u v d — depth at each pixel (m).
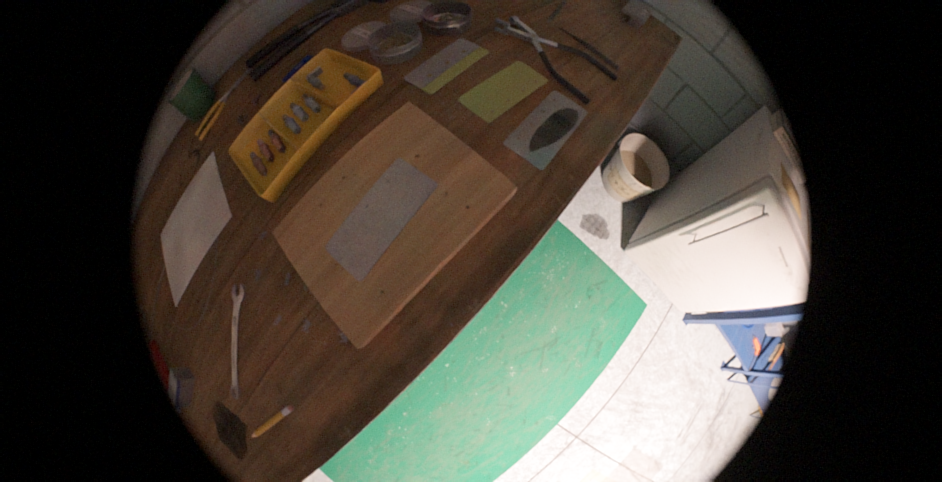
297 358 0.219
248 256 0.241
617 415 0.983
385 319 0.213
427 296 0.235
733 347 0.804
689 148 0.914
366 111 0.280
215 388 0.201
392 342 0.226
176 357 0.203
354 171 0.243
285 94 0.281
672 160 1.051
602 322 1.083
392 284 0.220
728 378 0.977
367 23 0.315
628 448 0.931
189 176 0.269
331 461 0.911
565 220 1.191
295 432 0.199
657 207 1.046
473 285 0.238
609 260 1.151
